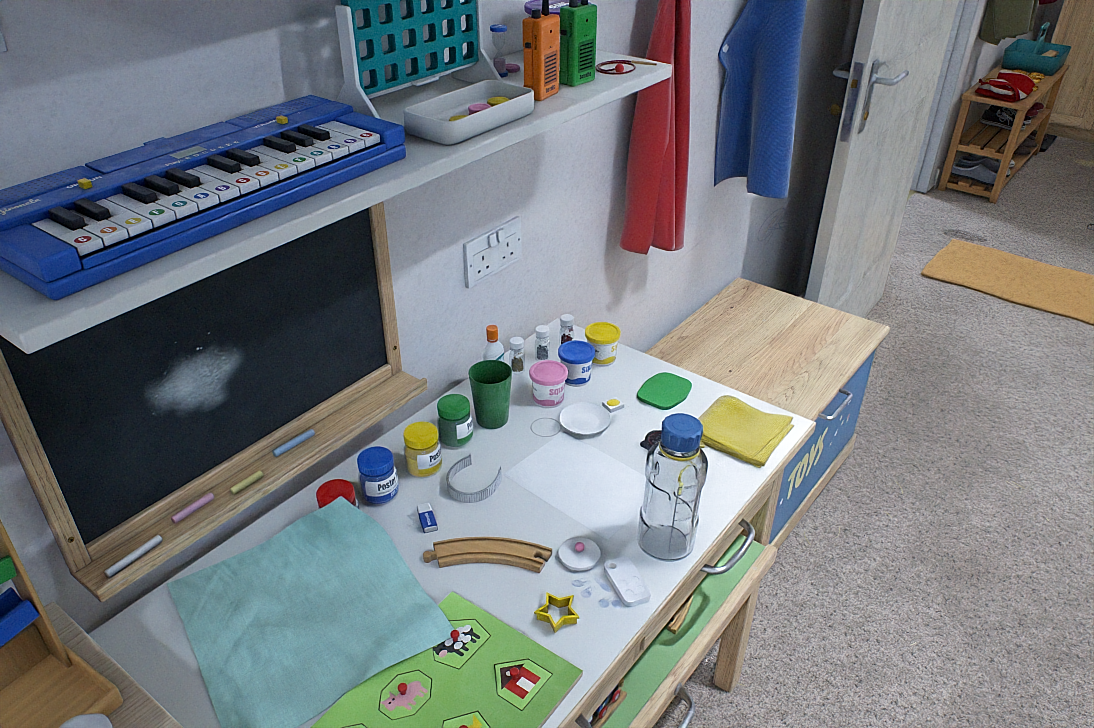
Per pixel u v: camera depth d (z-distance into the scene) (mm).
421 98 1183
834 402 2094
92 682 936
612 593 1154
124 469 1069
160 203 798
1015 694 1849
